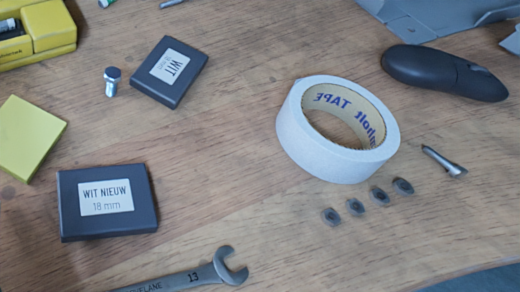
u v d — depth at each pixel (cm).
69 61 57.5
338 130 51.5
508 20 65.5
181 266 40.8
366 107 49.1
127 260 41.0
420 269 42.1
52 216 43.6
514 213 46.5
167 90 52.6
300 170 47.8
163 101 52.4
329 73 57.4
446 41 62.2
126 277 40.0
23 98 53.2
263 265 41.2
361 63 58.8
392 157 49.4
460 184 47.9
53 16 56.6
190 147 49.3
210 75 56.5
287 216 44.3
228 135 50.5
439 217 45.3
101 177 44.7
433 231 44.4
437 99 55.2
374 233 43.7
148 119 51.6
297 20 64.2
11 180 46.0
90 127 50.6
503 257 43.8
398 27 63.3
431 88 54.1
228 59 58.6
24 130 48.9
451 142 51.2
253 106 53.4
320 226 43.8
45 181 46.0
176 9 65.2
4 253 41.1
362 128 50.2
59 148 48.7
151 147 49.1
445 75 53.2
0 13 57.4
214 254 41.1
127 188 43.9
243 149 49.3
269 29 62.8
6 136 48.3
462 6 66.7
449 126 52.6
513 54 60.9
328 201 45.6
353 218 44.5
